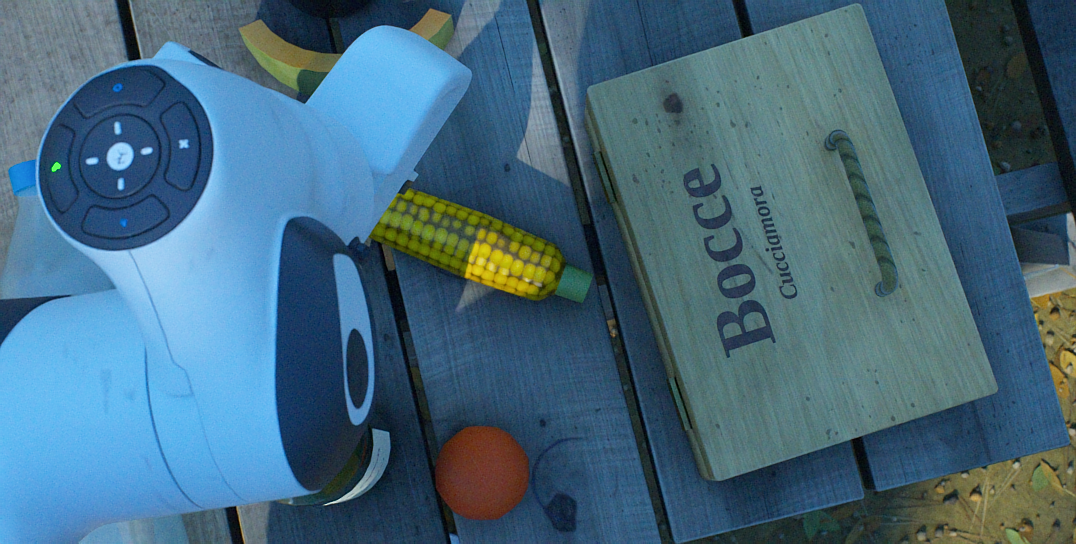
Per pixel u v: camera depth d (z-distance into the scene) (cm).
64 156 54.3
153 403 56.6
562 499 103.0
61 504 58.8
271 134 57.7
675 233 96.2
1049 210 144.3
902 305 95.5
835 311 95.5
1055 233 179.1
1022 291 104.4
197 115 53.9
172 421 56.5
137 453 57.1
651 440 103.5
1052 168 140.0
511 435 100.3
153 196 53.3
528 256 100.8
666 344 97.8
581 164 106.0
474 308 104.7
